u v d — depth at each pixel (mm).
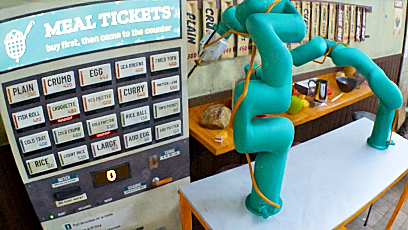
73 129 874
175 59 978
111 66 877
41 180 876
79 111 867
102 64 859
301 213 900
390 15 2463
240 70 1658
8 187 1168
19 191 1207
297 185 1034
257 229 850
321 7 1804
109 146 964
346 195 960
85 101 864
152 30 901
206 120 1446
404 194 1301
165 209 1220
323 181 1045
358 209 890
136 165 1062
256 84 763
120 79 908
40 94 784
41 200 898
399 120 3252
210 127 1455
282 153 816
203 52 1281
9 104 737
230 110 1504
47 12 707
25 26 685
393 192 2232
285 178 1075
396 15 2544
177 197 1229
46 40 736
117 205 1081
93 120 901
